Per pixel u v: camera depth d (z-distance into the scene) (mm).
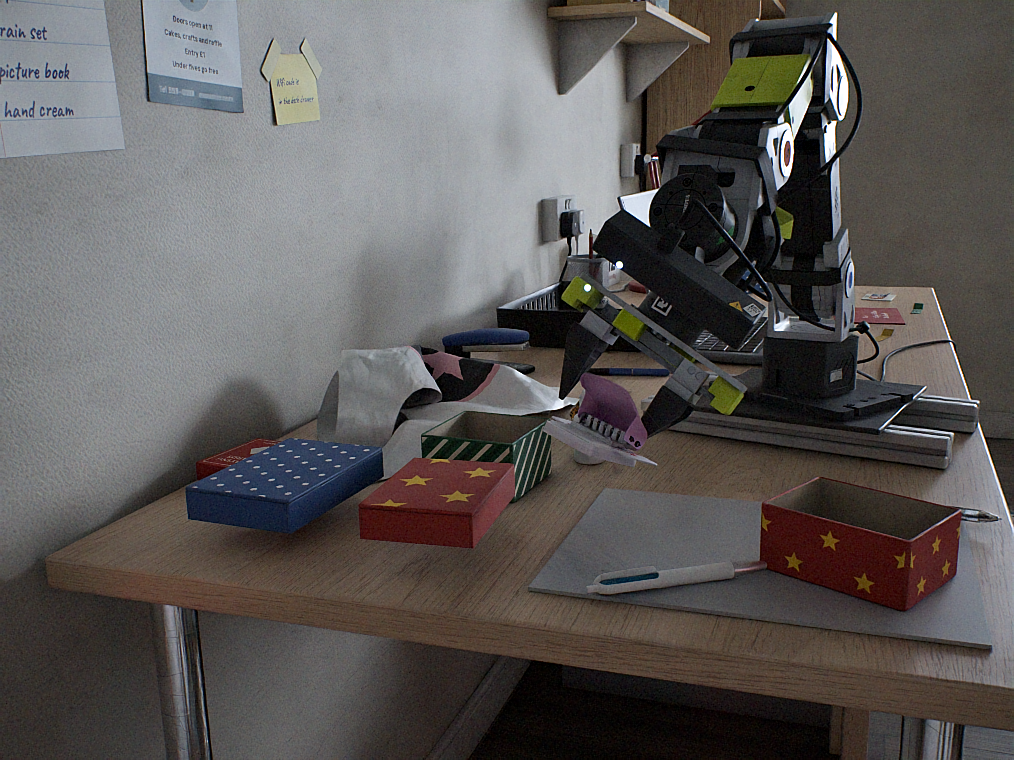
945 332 1661
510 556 807
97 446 905
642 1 1964
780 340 1101
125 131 916
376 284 1398
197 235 1022
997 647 647
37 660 852
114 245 911
